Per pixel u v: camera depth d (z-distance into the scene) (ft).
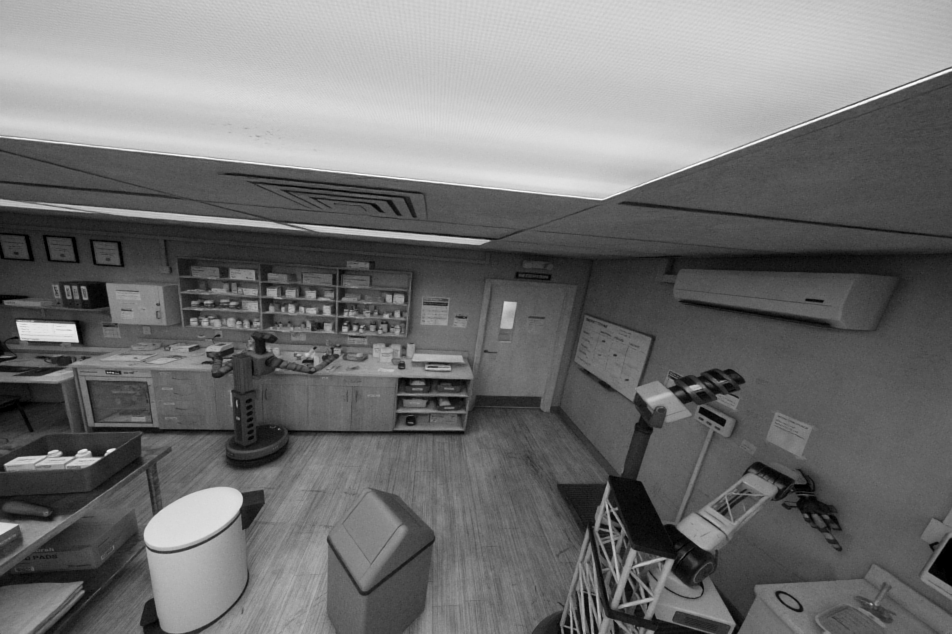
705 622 2.826
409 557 4.361
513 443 10.144
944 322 3.436
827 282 3.967
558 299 11.667
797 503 4.251
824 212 2.190
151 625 4.604
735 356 5.704
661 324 7.587
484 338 11.781
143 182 2.877
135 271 9.743
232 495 5.021
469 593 5.412
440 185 2.124
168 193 3.413
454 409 10.172
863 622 3.192
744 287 5.012
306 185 2.381
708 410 5.962
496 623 4.987
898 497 3.634
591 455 9.797
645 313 8.186
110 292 9.010
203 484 7.430
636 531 2.870
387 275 10.531
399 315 10.589
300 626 4.753
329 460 8.634
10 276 9.433
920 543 3.446
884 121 1.015
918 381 3.574
